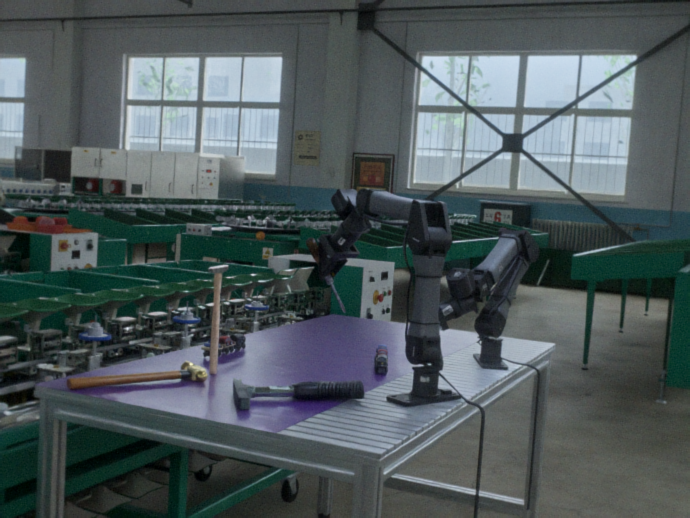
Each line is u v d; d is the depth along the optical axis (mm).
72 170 16417
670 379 5746
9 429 2203
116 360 2916
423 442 1961
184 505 2903
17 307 2485
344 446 1712
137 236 9031
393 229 9104
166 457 3044
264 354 2560
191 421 1861
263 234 7735
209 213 11082
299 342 2788
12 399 3046
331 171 15114
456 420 2170
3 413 2225
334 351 2674
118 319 2816
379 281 4180
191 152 15297
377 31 14758
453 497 3211
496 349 2613
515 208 13717
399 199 2177
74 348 2673
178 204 11195
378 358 2387
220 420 1835
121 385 2081
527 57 13963
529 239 2661
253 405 1974
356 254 2401
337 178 15072
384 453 1697
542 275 13053
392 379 2333
